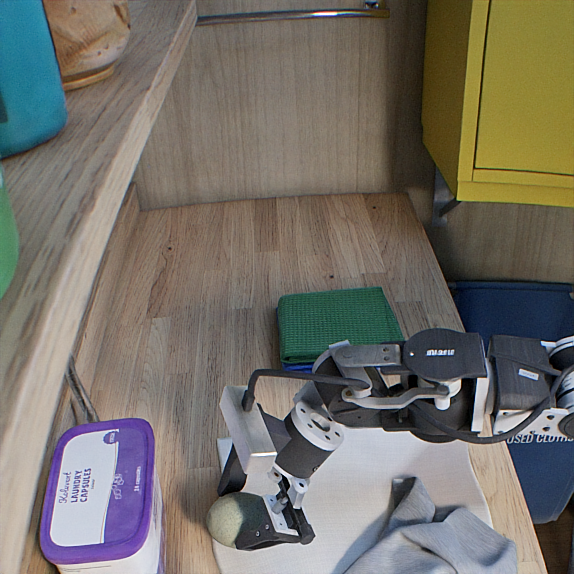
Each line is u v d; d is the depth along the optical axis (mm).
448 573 744
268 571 773
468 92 885
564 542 1932
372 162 1263
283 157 1241
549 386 625
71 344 207
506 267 1482
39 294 192
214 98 1120
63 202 233
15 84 245
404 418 688
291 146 1222
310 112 1164
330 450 685
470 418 678
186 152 1207
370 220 1238
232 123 1168
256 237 1202
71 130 289
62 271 200
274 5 985
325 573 771
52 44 254
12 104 250
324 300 1017
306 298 1019
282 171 1266
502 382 615
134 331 1037
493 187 1031
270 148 1221
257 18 939
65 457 716
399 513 803
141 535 652
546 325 1548
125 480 695
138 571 684
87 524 663
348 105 1157
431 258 1153
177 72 1066
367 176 1289
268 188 1295
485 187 1031
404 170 1281
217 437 894
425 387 622
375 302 1013
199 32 1010
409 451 875
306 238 1196
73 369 808
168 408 929
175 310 1066
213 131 1177
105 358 999
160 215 1278
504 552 773
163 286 1111
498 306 1502
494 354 623
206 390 948
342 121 1185
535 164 987
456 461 865
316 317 991
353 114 1174
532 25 800
